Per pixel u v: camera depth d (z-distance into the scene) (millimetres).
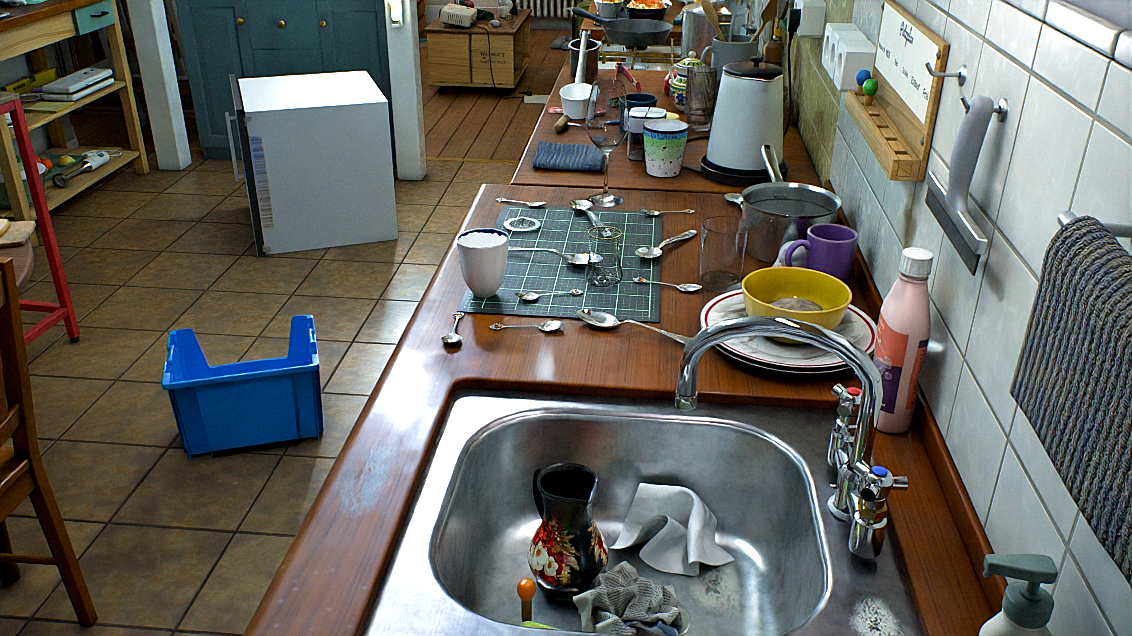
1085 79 776
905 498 1049
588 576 1125
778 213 1717
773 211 1715
